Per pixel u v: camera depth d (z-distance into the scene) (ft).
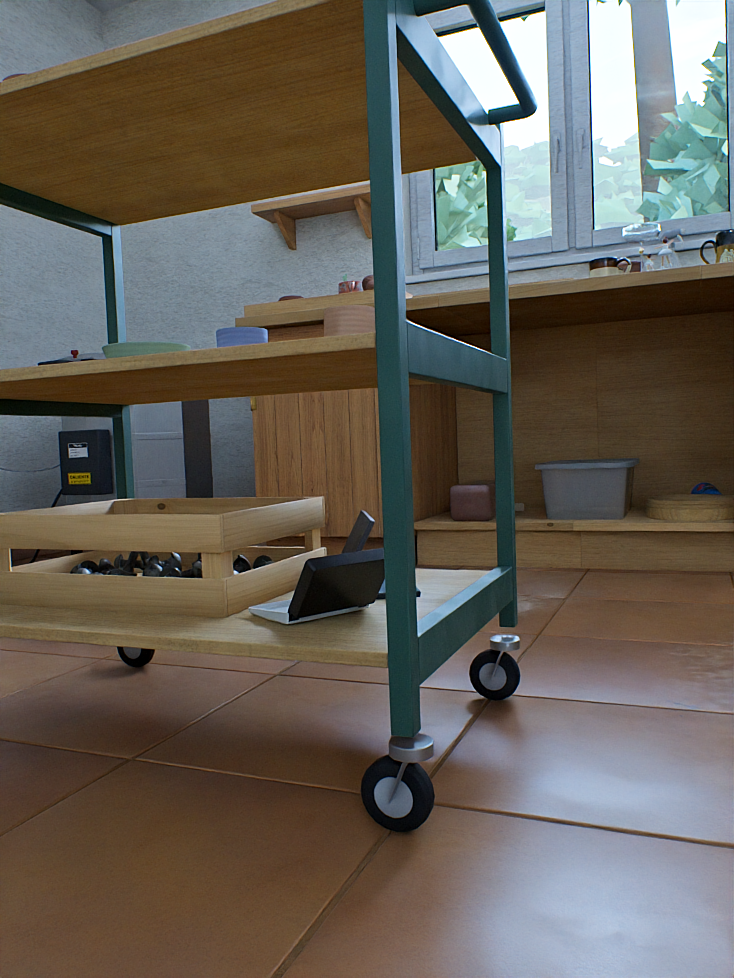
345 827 2.755
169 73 2.935
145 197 4.355
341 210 10.581
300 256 10.944
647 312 8.715
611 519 8.056
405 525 2.523
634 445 9.316
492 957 2.028
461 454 10.143
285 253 11.031
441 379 2.917
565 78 9.654
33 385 3.349
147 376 3.158
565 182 9.674
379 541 8.680
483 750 3.392
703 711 3.769
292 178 4.144
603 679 4.315
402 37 2.590
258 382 3.655
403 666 2.558
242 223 11.262
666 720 3.658
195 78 2.984
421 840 2.642
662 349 9.121
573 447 9.591
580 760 3.245
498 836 2.648
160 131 3.465
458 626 3.069
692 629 5.329
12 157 3.691
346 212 10.633
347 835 2.697
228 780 3.185
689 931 2.099
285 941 2.126
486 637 5.334
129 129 3.430
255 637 2.862
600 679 4.317
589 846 2.559
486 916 2.205
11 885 2.455
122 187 4.175
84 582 3.488
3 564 3.702
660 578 7.247
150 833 2.763
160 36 2.748
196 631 2.993
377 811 2.707
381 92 2.450
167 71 2.919
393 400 2.507
